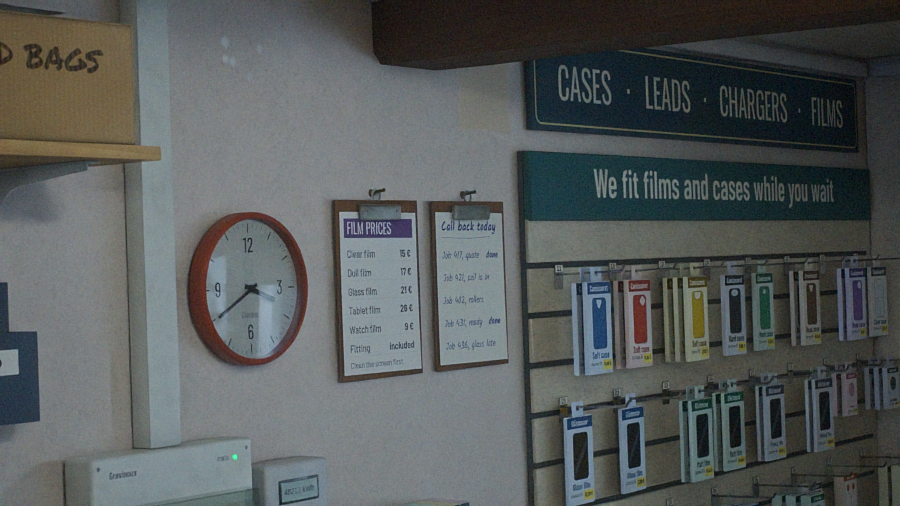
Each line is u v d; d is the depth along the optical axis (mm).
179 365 2670
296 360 2883
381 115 3079
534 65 3437
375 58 3072
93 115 2192
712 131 4011
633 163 3699
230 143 2773
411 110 3148
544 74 3464
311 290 2917
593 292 3393
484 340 3272
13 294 2422
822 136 4479
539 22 2841
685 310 3703
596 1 2771
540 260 3422
